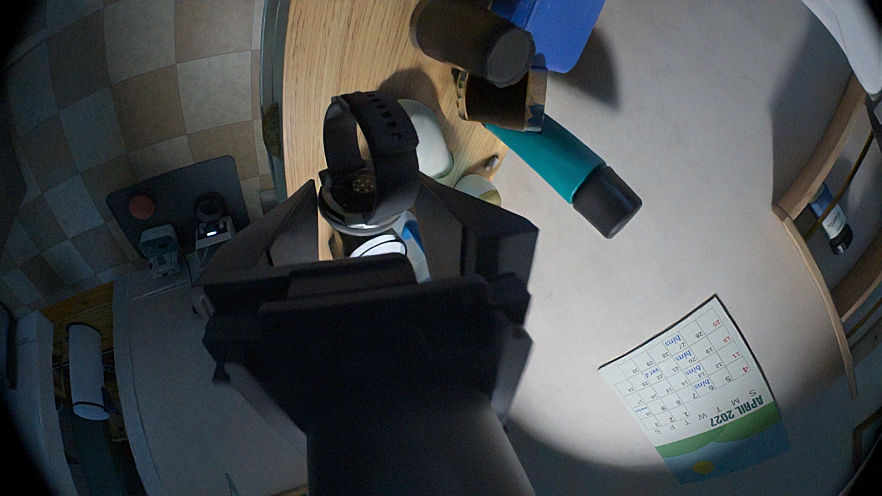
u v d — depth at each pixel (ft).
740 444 0.689
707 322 0.985
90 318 2.094
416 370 0.183
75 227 1.413
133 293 2.544
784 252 0.611
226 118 2.660
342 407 0.170
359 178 0.480
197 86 2.088
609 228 0.963
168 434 1.702
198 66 1.931
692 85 0.831
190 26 1.521
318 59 0.703
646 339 1.318
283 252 0.252
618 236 1.375
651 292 1.264
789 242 0.584
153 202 2.492
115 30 0.773
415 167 0.373
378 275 0.197
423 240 0.428
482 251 0.250
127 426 1.289
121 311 2.234
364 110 0.325
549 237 1.765
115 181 1.816
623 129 1.197
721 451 0.797
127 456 2.493
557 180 1.090
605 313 1.533
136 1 0.772
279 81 0.904
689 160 0.962
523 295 0.209
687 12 0.685
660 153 1.075
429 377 0.192
